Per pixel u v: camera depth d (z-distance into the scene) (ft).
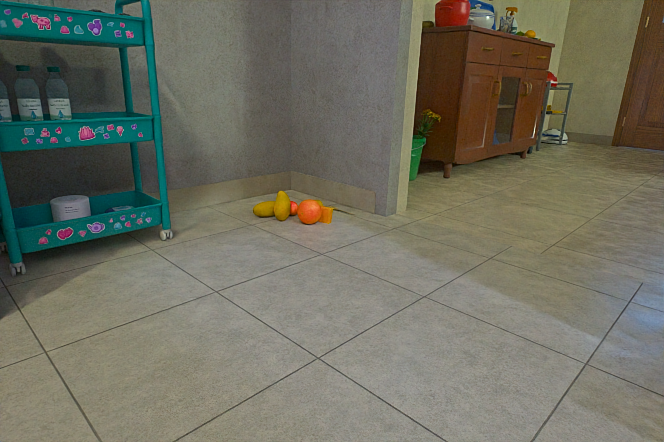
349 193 6.479
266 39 6.420
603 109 14.311
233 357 2.940
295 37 6.662
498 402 2.598
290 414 2.456
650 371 2.927
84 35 3.903
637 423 2.467
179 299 3.680
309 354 2.997
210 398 2.559
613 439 2.350
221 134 6.260
